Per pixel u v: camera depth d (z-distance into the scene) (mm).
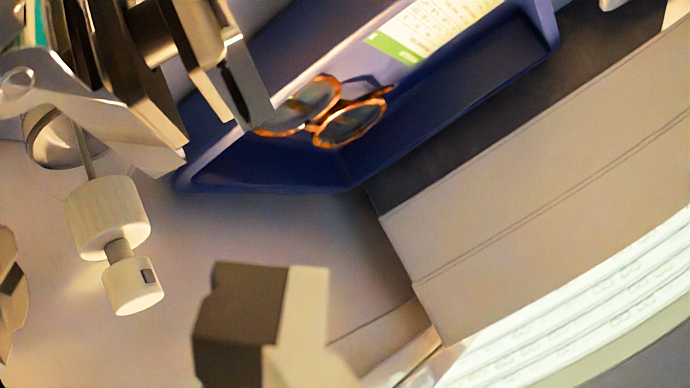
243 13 232
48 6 63
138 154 97
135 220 137
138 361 217
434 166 458
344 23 226
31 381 157
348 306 410
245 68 90
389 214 475
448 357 468
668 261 2772
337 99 326
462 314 447
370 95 379
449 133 454
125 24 94
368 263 485
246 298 60
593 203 404
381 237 546
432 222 459
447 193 454
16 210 198
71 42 70
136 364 215
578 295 2995
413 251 465
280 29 241
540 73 423
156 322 241
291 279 65
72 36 72
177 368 235
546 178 420
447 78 406
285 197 423
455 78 404
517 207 429
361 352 386
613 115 398
